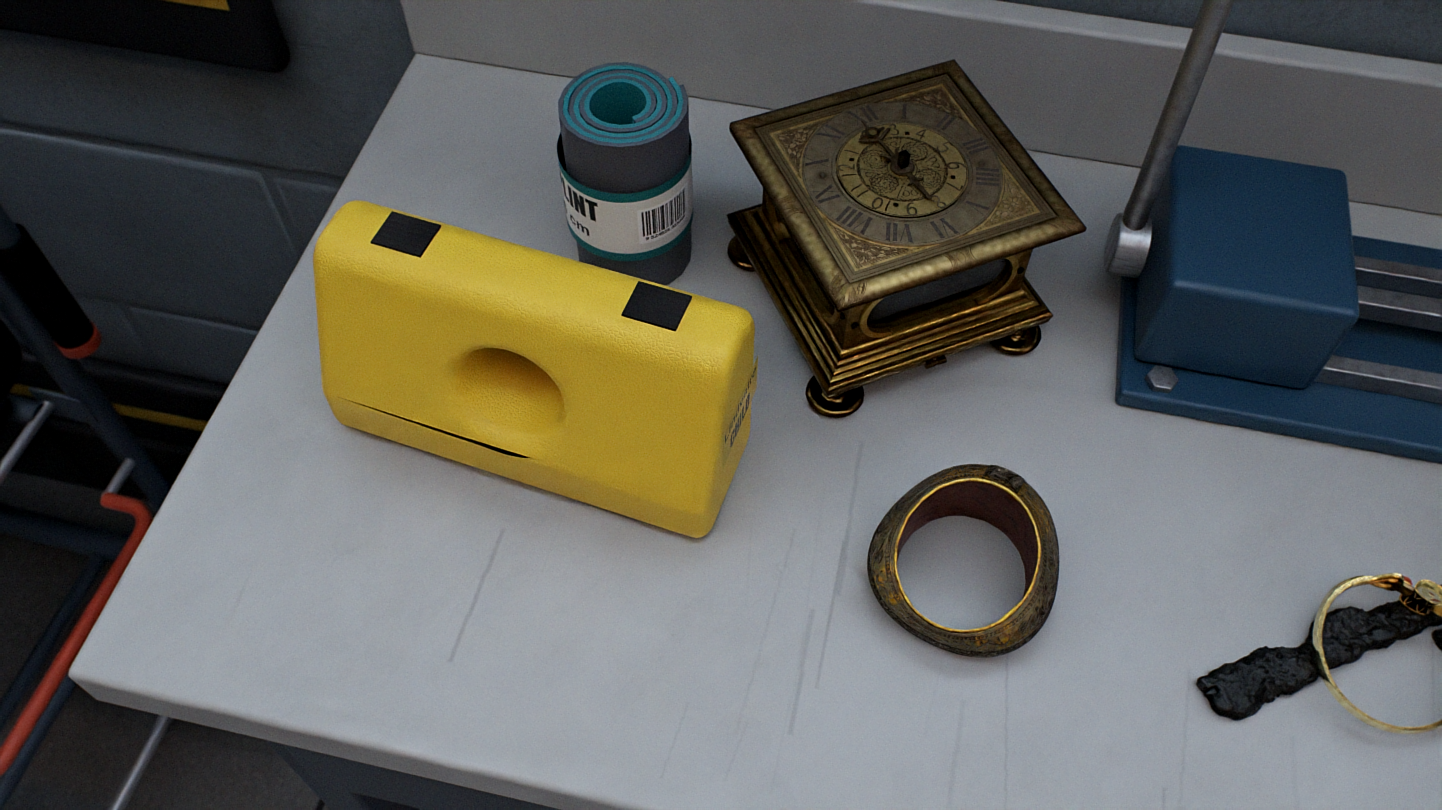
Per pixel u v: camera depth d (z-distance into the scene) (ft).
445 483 1.919
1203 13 1.672
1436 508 1.901
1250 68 2.089
